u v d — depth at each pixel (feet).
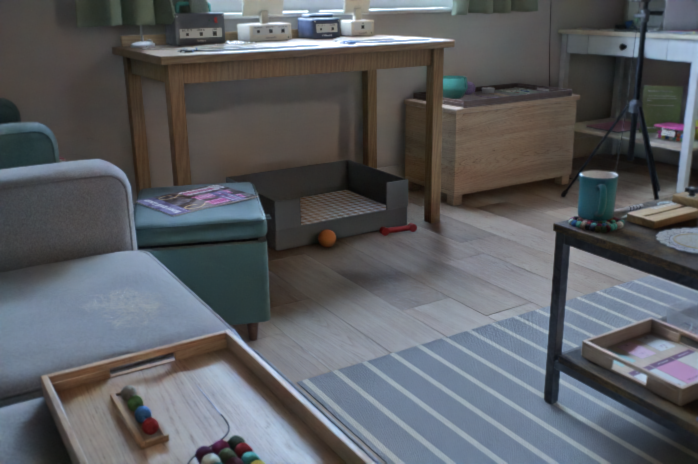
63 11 9.121
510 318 7.385
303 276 8.602
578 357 5.626
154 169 10.211
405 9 11.511
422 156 11.771
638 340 5.845
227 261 6.610
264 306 6.807
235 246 6.584
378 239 9.859
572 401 5.878
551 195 11.853
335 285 8.322
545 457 5.177
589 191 5.267
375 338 7.030
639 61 10.757
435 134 10.135
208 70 8.307
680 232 5.200
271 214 9.398
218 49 8.694
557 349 5.693
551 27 13.352
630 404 5.146
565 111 12.045
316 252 9.400
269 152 11.056
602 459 5.146
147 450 2.768
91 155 9.725
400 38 10.285
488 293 8.040
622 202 11.407
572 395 5.965
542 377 6.249
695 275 4.519
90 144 9.684
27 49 9.018
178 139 8.275
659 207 5.551
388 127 12.055
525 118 11.625
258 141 10.918
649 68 13.955
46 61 9.162
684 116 13.504
